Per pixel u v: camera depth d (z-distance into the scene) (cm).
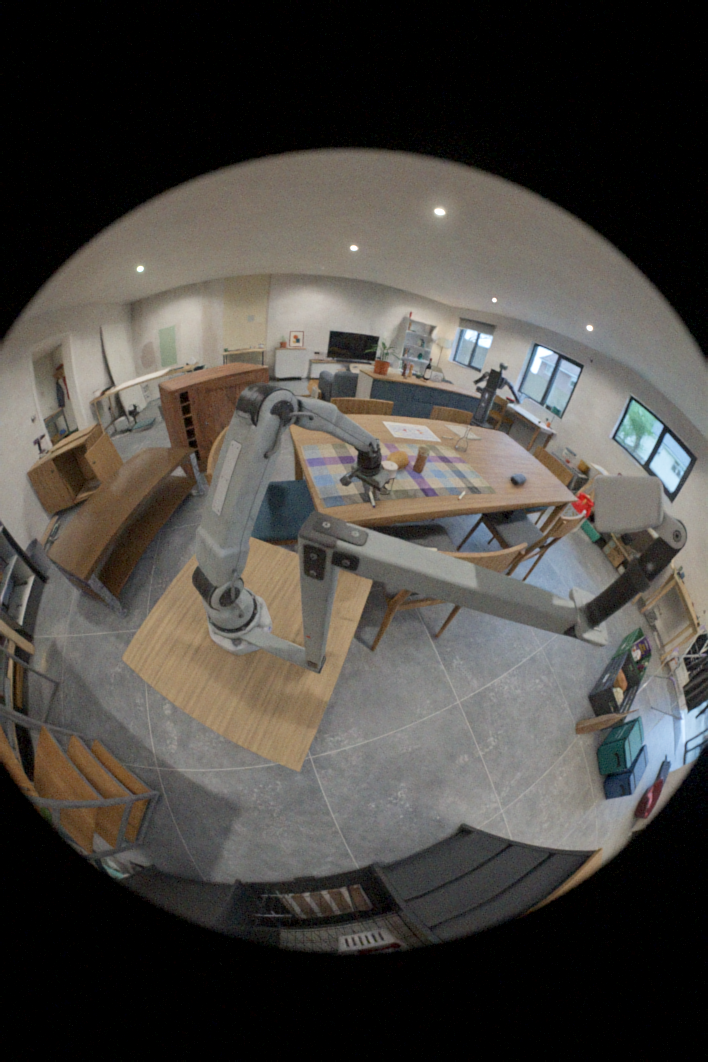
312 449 103.0
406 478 97.2
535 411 320.4
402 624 138.2
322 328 389.5
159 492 159.8
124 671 91.2
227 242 89.7
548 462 165.3
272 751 43.9
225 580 41.2
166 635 56.5
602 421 205.0
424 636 134.6
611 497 12.0
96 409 197.5
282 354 385.6
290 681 55.9
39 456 100.0
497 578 19.3
